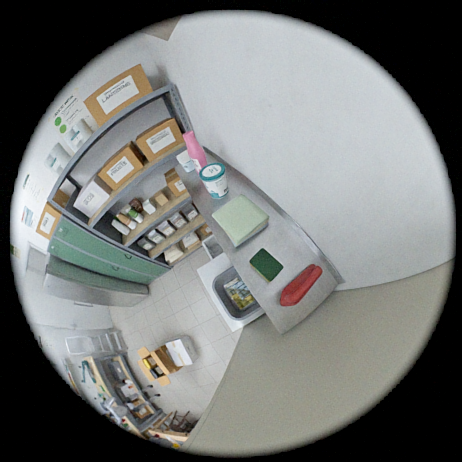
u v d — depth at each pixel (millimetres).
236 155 494
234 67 147
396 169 67
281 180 354
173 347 1227
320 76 67
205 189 609
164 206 1198
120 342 1430
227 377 232
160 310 1713
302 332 281
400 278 103
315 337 213
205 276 1023
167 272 1997
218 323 1535
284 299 318
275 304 347
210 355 1317
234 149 473
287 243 424
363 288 214
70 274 602
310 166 229
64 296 541
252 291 377
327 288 330
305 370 128
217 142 561
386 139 58
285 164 295
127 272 1376
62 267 522
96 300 999
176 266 2019
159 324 1603
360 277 226
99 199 686
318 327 244
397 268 110
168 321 1618
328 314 264
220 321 1545
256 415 64
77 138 285
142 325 1607
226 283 968
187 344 1324
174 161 1197
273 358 237
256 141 328
